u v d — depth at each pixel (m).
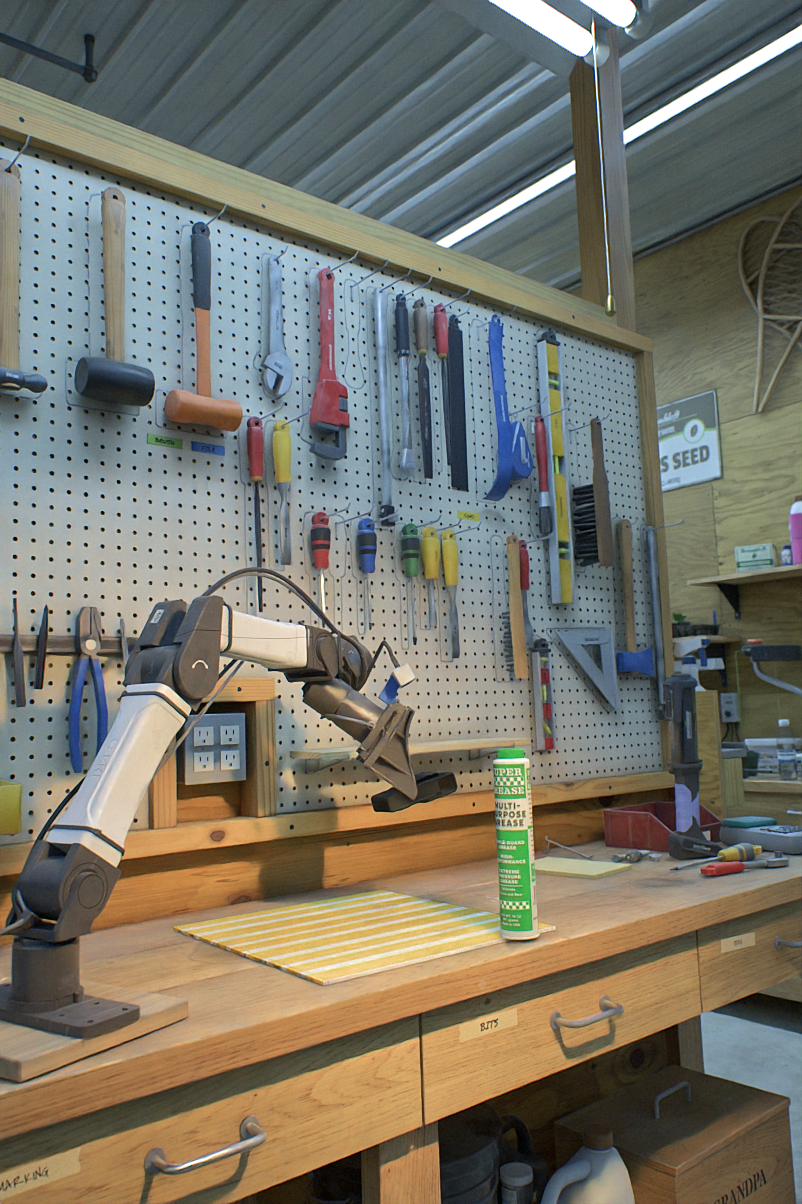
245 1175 0.940
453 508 1.901
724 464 4.311
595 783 2.045
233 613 1.167
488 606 1.933
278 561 1.623
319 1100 1.002
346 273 1.791
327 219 1.821
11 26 3.032
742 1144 1.750
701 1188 1.652
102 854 0.962
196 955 1.210
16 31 3.059
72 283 1.443
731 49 3.263
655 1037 2.175
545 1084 1.938
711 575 4.335
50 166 1.442
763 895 1.526
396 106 3.476
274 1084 0.971
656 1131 1.744
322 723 1.643
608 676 2.119
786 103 3.539
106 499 1.439
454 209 4.221
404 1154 1.095
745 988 1.516
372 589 1.746
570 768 2.035
